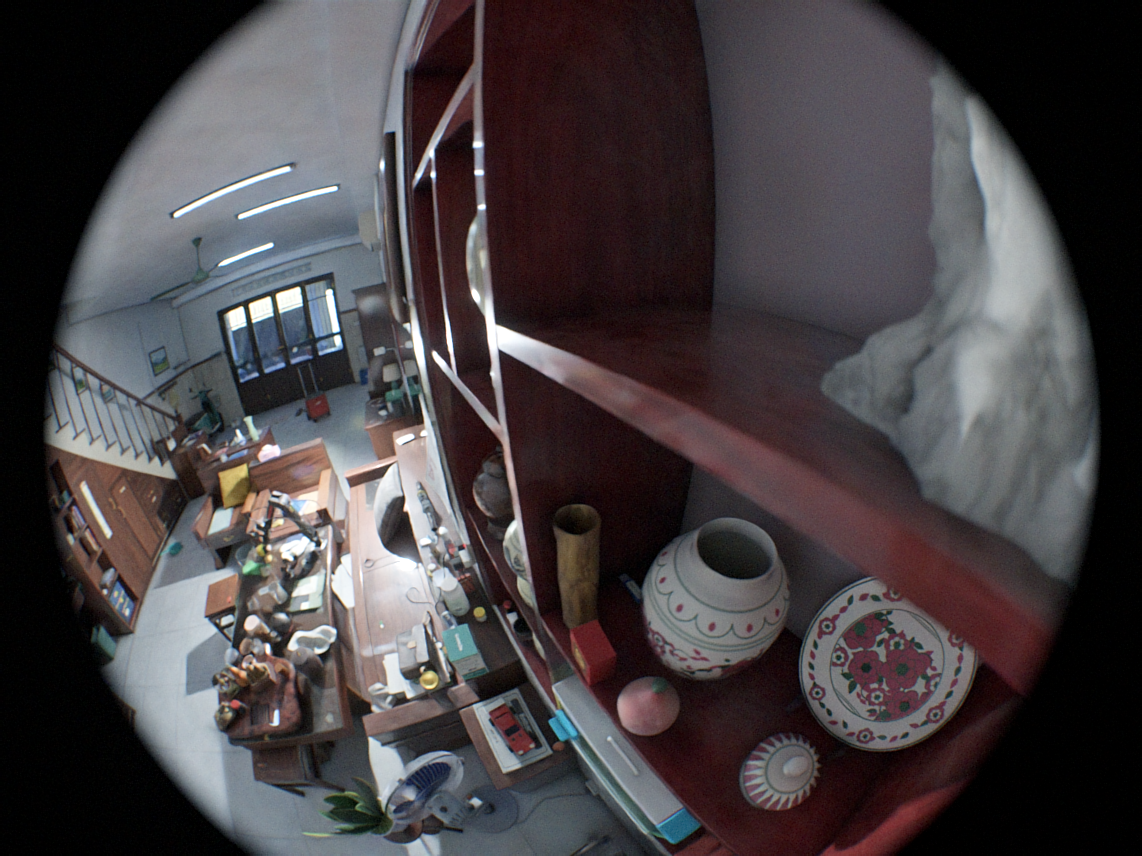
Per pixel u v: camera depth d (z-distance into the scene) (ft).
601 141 0.756
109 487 3.657
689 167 0.931
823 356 0.567
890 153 0.442
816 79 0.479
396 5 1.084
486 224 0.727
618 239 0.926
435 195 1.153
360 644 4.398
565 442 1.132
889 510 0.190
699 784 0.726
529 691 3.564
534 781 2.892
